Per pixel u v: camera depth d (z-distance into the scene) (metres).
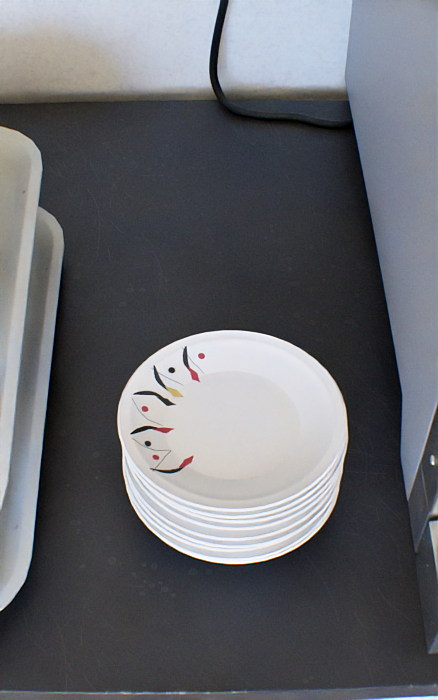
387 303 0.675
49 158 0.827
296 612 0.567
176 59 0.881
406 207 0.607
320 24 0.854
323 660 0.548
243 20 0.851
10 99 0.911
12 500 0.605
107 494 0.619
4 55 0.874
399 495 0.618
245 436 0.565
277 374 0.591
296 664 0.547
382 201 0.687
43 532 0.602
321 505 0.570
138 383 0.580
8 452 0.533
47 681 0.540
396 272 0.643
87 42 0.866
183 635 0.558
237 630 0.560
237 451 0.559
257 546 0.561
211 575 0.583
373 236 0.766
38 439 0.620
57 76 0.893
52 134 0.848
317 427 0.565
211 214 0.782
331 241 0.763
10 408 0.552
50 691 0.536
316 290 0.730
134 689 0.537
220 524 0.546
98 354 0.691
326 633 0.559
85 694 0.537
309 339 0.700
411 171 0.590
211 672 0.544
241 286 0.732
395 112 0.633
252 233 0.768
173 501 0.537
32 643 0.555
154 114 0.865
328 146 0.837
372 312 0.716
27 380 0.664
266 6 0.841
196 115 0.864
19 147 0.702
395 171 0.639
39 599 0.573
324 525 0.604
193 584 0.579
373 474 0.628
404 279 0.618
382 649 0.552
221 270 0.743
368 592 0.575
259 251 0.756
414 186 0.583
